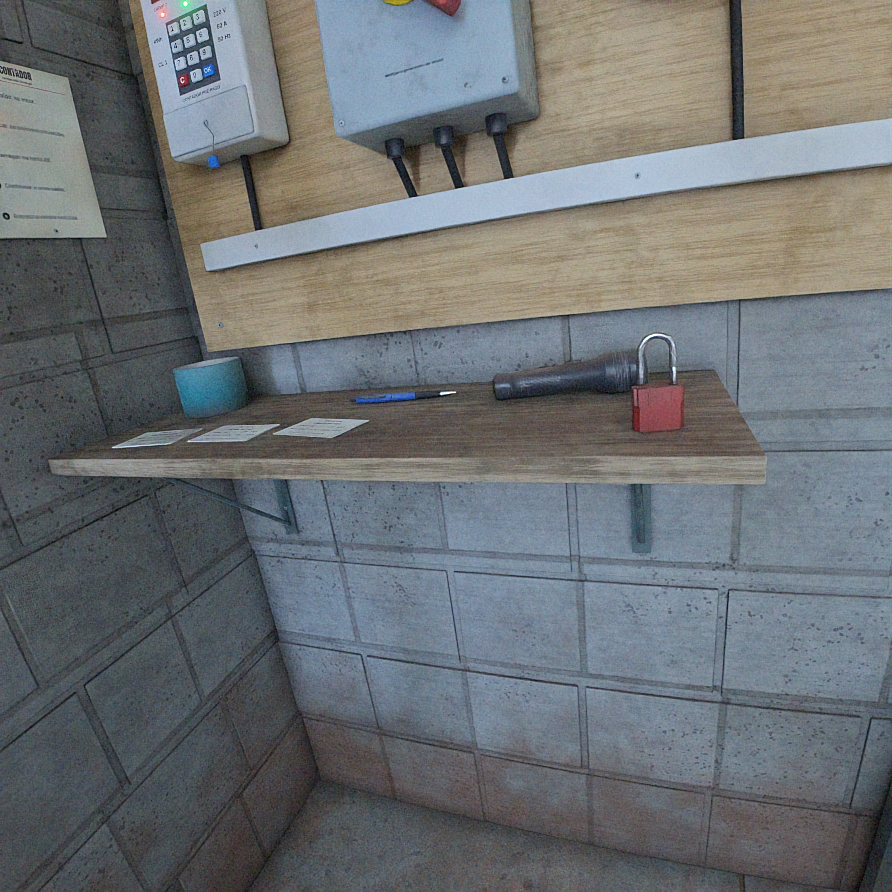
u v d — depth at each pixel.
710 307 0.594
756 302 0.574
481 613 0.846
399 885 0.921
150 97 0.723
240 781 0.932
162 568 0.794
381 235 0.652
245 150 0.669
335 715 1.059
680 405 0.416
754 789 0.782
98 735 0.687
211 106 0.617
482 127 0.578
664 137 0.538
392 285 0.695
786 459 0.617
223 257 0.740
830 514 0.619
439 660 0.911
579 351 0.661
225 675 0.909
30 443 0.617
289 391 0.831
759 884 0.832
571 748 0.876
